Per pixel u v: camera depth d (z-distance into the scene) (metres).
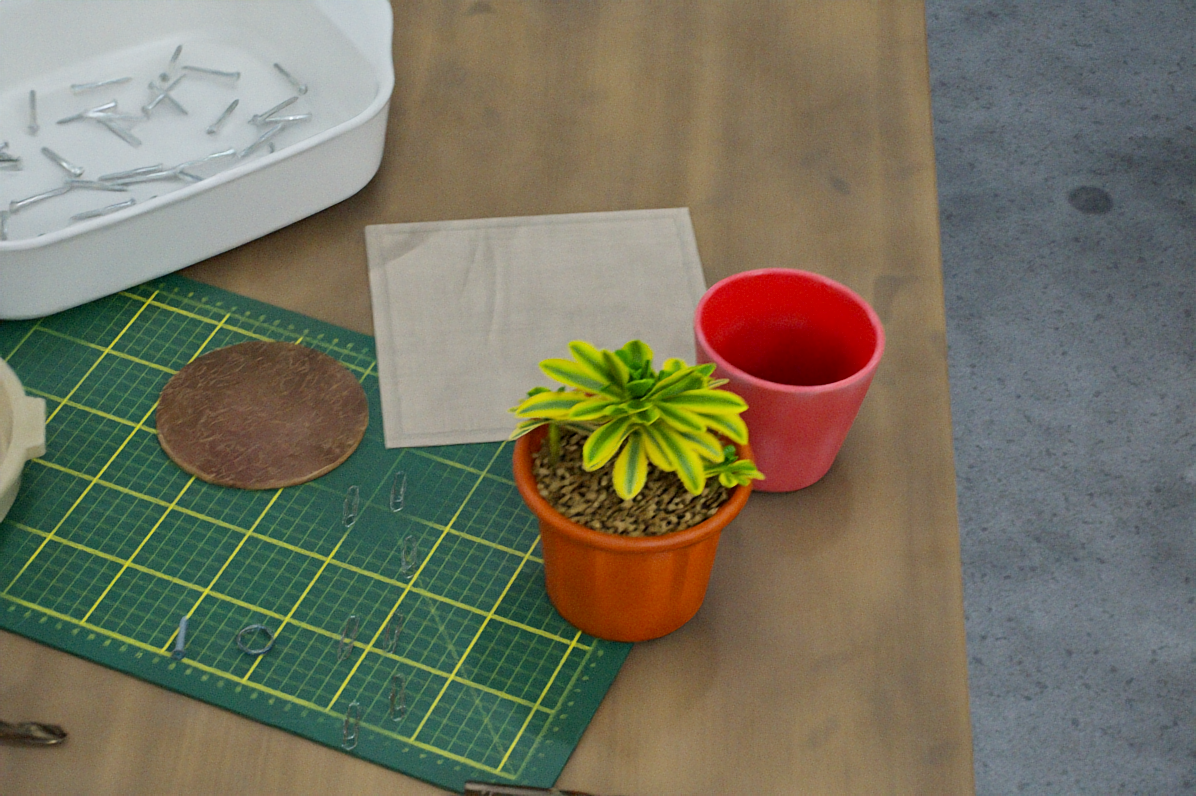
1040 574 2.710
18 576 1.594
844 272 1.816
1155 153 3.191
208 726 1.524
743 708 1.547
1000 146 3.190
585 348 1.481
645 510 1.517
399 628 1.574
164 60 1.939
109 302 1.765
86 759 1.505
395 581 1.602
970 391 2.893
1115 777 2.532
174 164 1.855
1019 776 2.529
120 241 1.725
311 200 1.807
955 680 1.568
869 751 1.529
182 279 1.783
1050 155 3.181
